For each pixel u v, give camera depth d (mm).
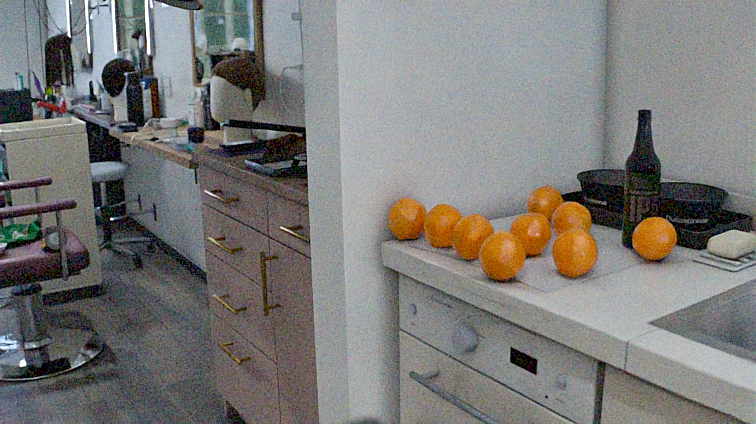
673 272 1097
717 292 1006
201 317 3420
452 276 1139
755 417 725
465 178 1401
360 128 1260
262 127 2287
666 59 1426
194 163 2654
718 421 788
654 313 944
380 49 1254
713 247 1122
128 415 2522
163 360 2966
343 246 1284
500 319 1089
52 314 3452
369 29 1236
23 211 2624
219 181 2188
